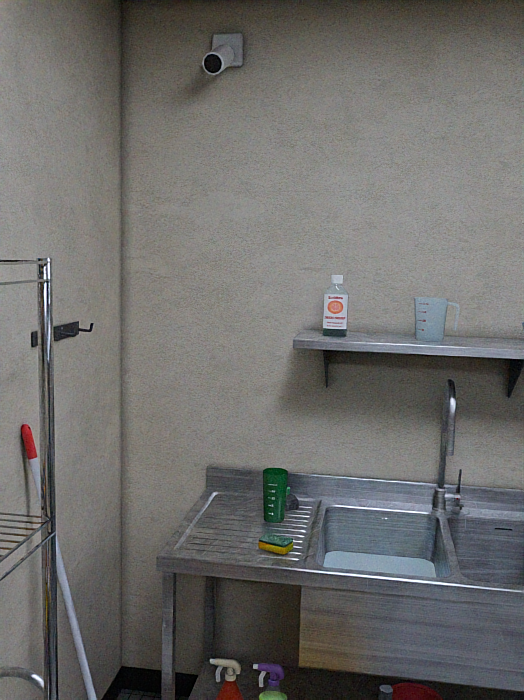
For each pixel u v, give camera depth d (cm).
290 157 259.6
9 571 107.3
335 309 244.5
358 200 257.8
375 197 256.7
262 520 248.9
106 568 274.4
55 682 126.0
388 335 255.7
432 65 247.9
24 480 205.5
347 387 267.4
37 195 204.9
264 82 257.5
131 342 278.4
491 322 256.1
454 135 249.8
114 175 262.9
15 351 196.7
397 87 250.6
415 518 259.4
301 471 274.5
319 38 252.6
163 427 281.0
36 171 203.7
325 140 256.8
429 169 252.6
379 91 251.7
